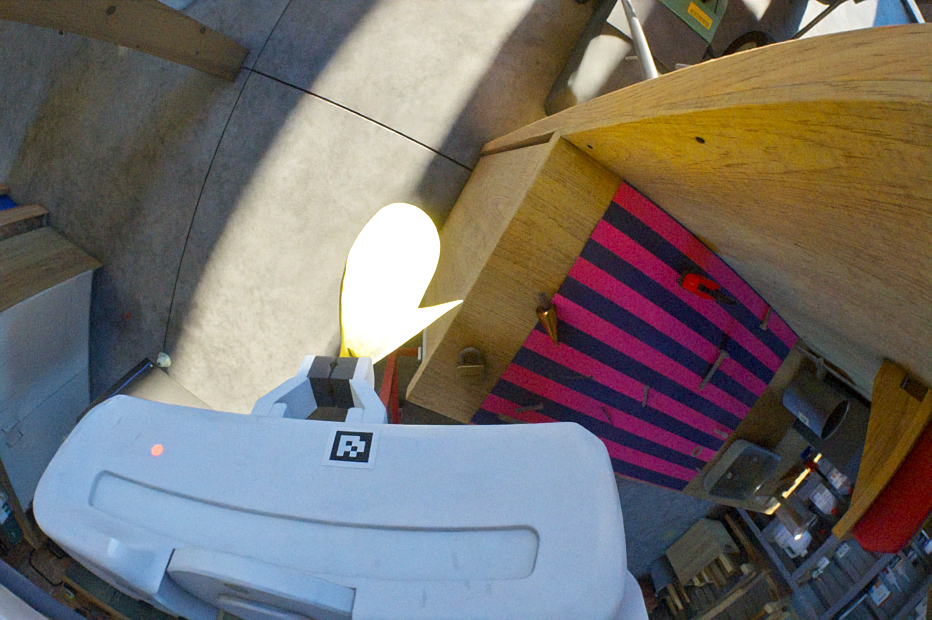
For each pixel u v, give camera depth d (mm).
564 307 532
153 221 1316
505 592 73
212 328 1486
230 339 1505
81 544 57
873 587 704
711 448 654
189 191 1289
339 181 1316
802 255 256
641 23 881
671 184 362
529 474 103
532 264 512
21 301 855
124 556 60
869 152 91
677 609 1990
